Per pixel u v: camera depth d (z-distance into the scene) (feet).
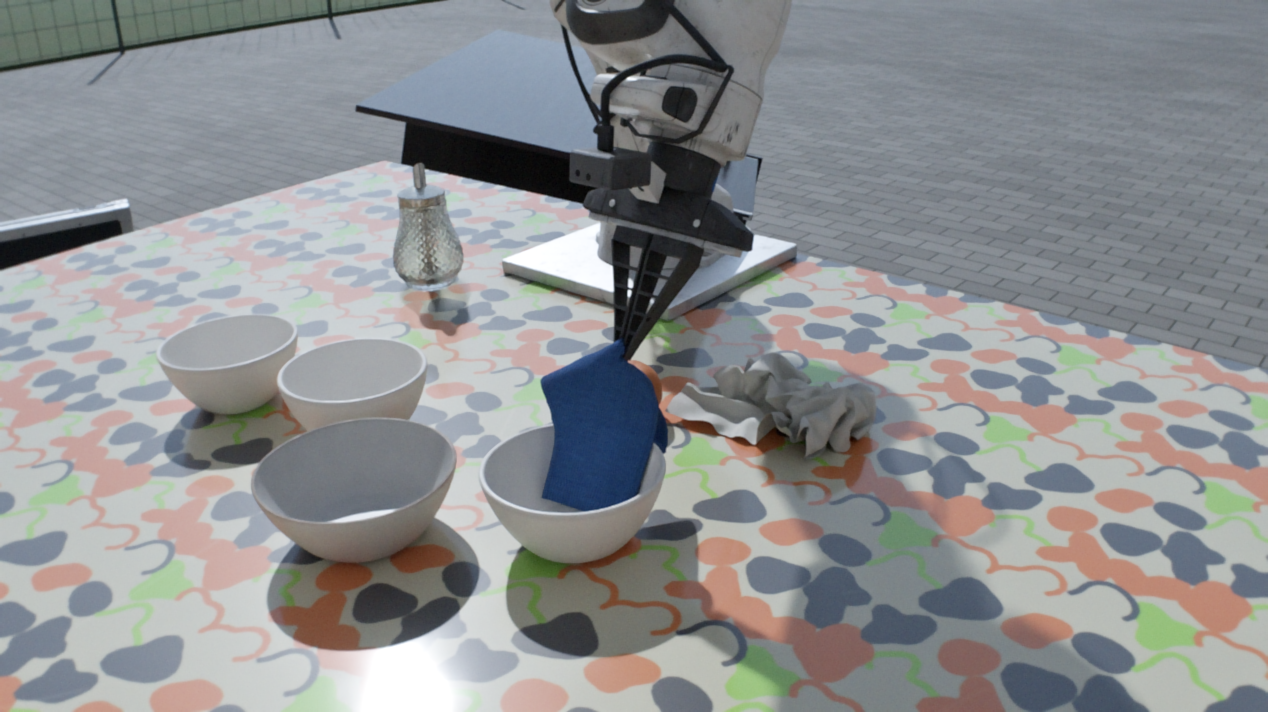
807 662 2.210
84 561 2.568
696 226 2.438
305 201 5.561
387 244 4.840
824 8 36.442
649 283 2.572
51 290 4.421
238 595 2.445
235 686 2.155
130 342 3.864
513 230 4.979
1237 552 2.501
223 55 30.095
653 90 2.281
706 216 2.427
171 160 17.844
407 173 6.027
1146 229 13.172
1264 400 3.240
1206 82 23.341
